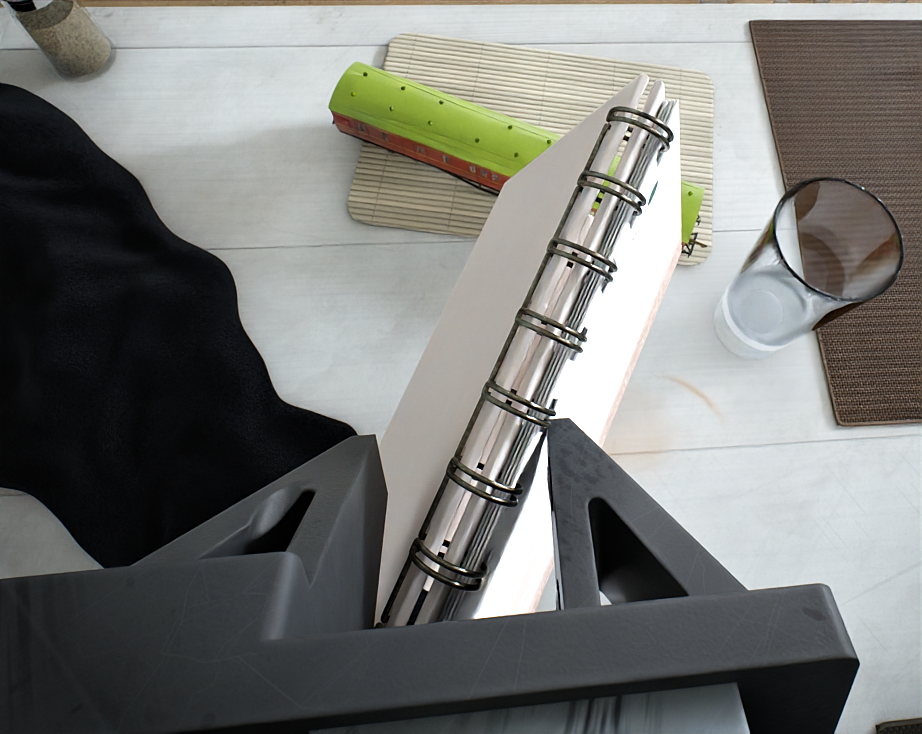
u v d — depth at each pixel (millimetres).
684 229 427
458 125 445
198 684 69
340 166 487
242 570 78
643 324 221
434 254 464
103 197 446
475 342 164
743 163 511
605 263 123
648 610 74
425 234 470
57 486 378
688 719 68
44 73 503
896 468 425
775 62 551
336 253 460
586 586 102
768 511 410
